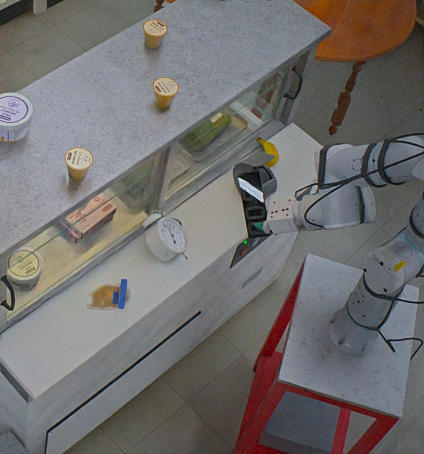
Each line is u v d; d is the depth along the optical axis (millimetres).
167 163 2413
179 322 2804
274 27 2534
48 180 2160
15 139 2225
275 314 3317
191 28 2524
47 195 2130
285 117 2848
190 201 2671
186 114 2305
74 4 4483
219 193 2691
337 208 2165
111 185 2181
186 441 2985
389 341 2388
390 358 2376
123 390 2836
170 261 2530
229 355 3205
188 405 3076
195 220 2624
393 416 2268
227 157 2759
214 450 2961
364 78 4163
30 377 2292
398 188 3718
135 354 2702
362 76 4172
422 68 4219
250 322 3295
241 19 2554
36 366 2313
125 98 2340
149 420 3040
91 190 2140
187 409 3065
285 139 2836
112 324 2396
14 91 4080
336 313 2456
